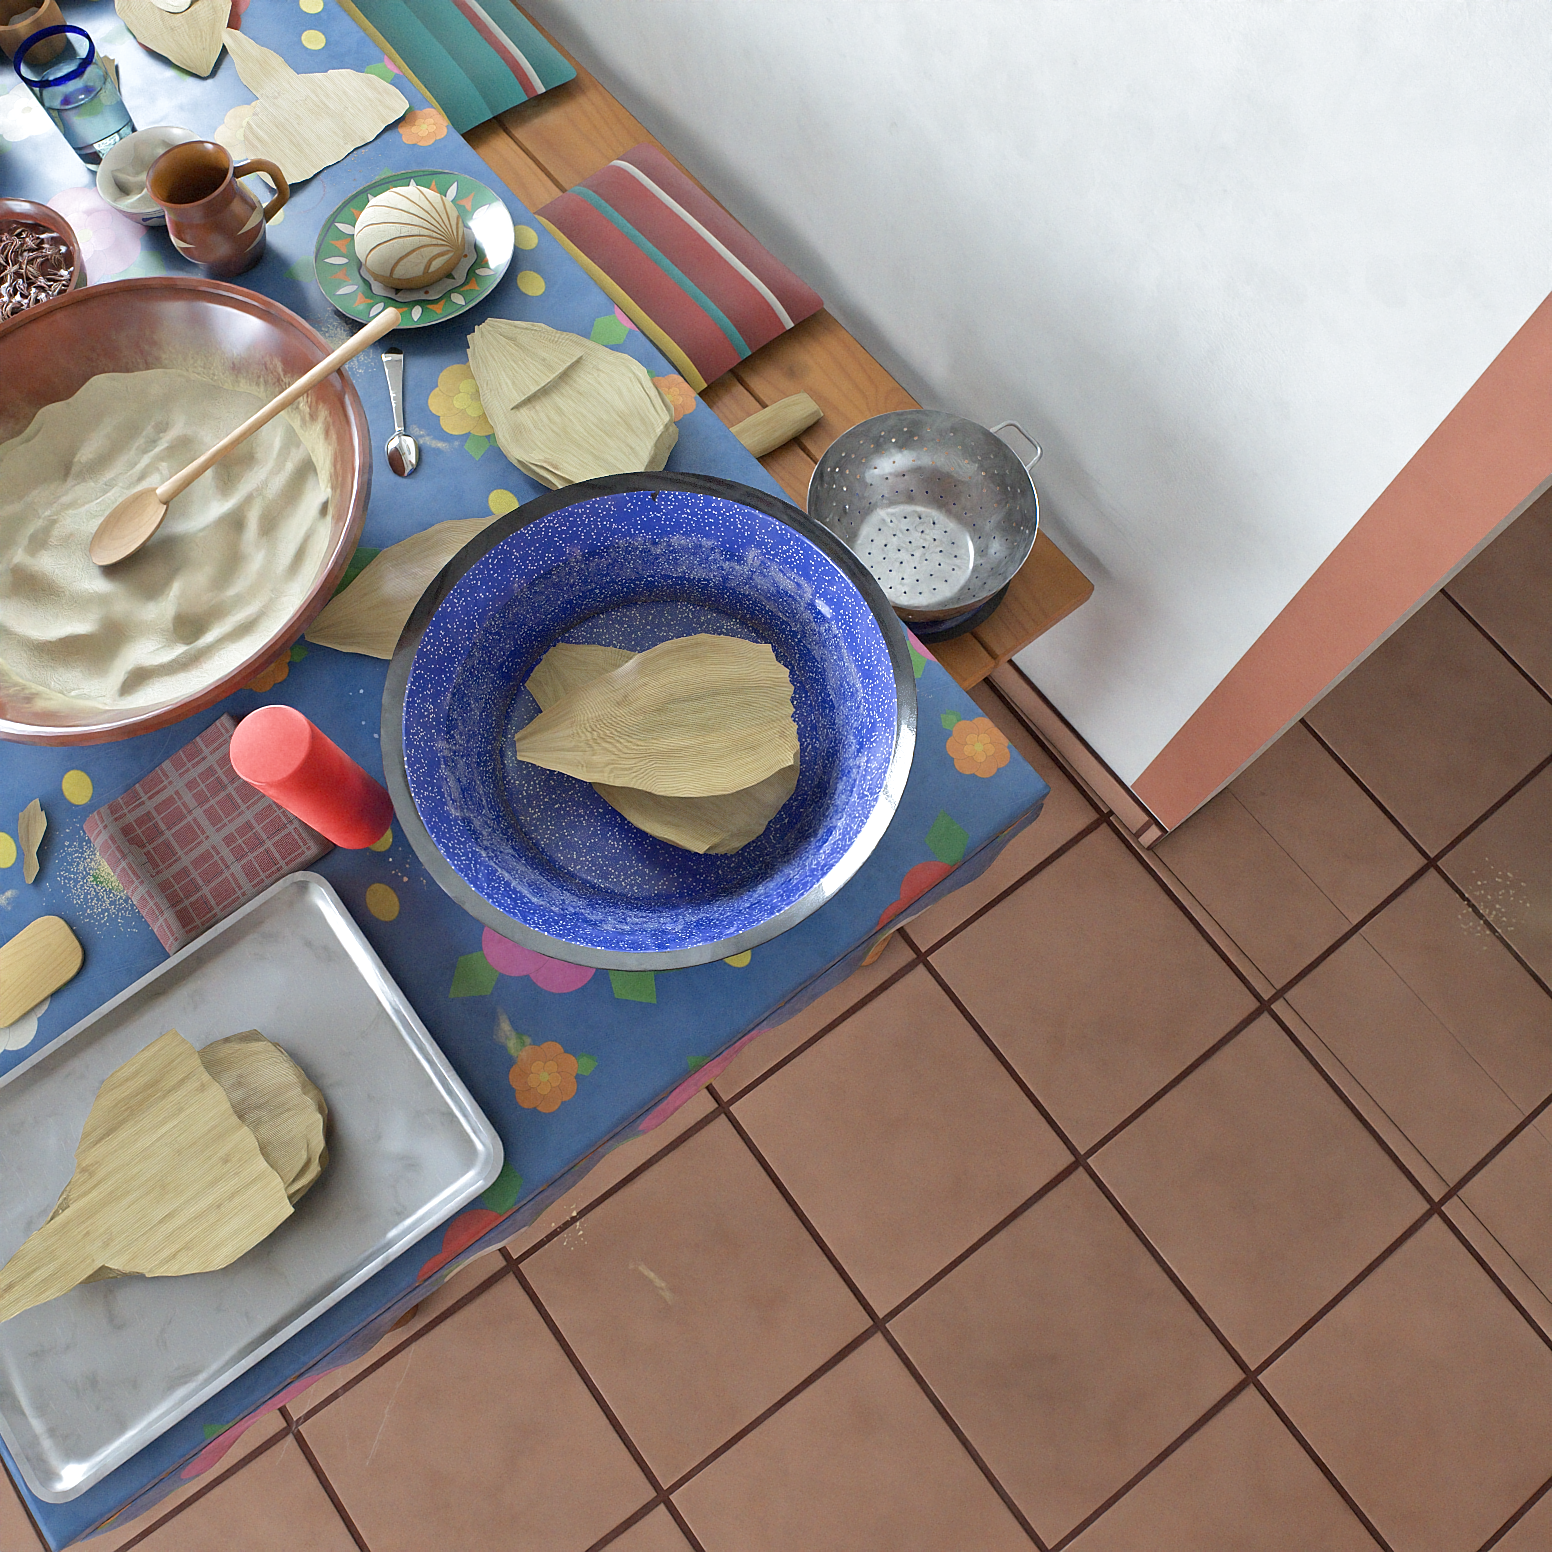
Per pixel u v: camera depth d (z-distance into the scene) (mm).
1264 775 1759
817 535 911
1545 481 851
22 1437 792
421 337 1101
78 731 838
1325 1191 1571
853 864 828
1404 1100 1607
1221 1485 1459
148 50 1229
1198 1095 1613
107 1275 814
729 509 929
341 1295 818
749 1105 1616
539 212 1501
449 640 910
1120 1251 1551
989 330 1272
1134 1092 1615
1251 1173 1580
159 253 1139
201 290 970
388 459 1052
